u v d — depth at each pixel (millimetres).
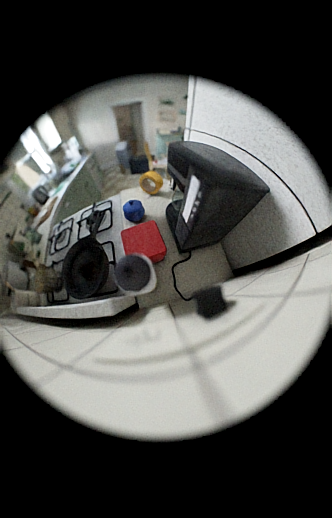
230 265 350
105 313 142
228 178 83
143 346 66
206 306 84
